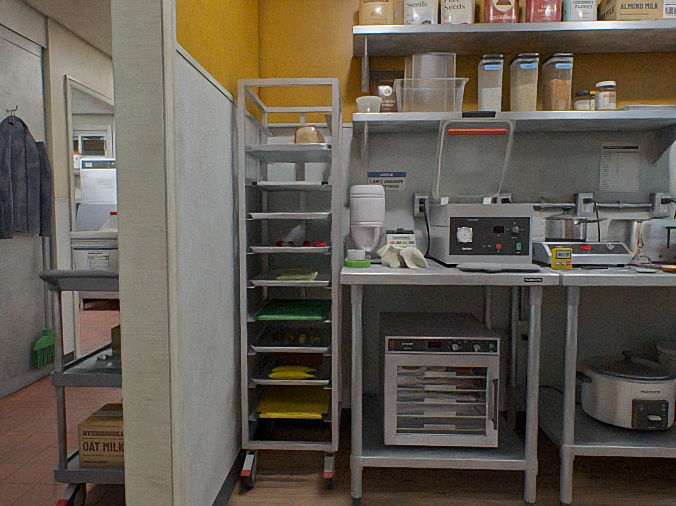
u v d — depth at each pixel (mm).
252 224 2314
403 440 1872
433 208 2232
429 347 1842
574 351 1752
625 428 1928
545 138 2416
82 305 5806
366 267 1931
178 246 1318
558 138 2413
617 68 2379
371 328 2519
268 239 2428
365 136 2261
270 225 2508
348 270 1822
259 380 1991
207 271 1624
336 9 2421
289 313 2046
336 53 2435
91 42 3841
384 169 2462
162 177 1255
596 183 2419
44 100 3387
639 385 1850
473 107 2422
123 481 1738
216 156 1722
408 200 2467
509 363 2420
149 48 1235
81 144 6529
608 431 1900
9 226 2853
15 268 3080
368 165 2465
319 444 1976
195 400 1508
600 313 2461
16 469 2121
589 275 1692
